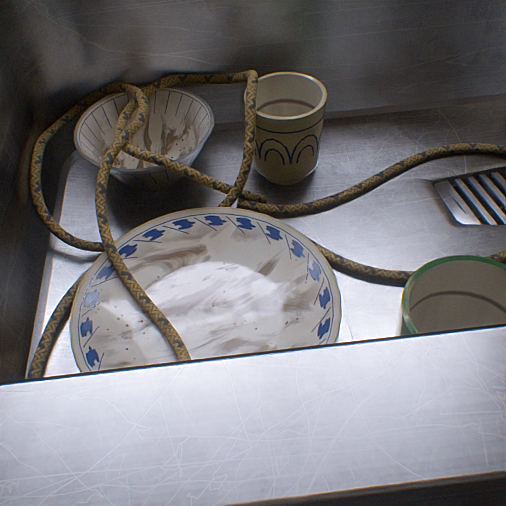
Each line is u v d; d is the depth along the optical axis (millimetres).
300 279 423
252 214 457
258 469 168
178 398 184
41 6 464
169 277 444
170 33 498
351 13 501
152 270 443
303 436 174
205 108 502
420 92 562
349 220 482
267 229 450
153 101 530
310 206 484
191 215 461
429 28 518
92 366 375
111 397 186
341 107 563
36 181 456
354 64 536
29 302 417
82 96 529
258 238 450
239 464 169
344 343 200
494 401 178
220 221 459
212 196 509
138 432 177
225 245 454
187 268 449
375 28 513
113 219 496
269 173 497
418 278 325
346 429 175
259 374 188
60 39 488
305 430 175
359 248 461
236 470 168
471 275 340
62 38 488
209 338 405
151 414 181
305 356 192
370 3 496
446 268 336
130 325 414
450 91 564
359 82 551
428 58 540
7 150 422
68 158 539
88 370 372
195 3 481
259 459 170
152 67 519
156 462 171
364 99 561
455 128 554
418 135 550
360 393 182
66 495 166
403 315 308
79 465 172
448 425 174
